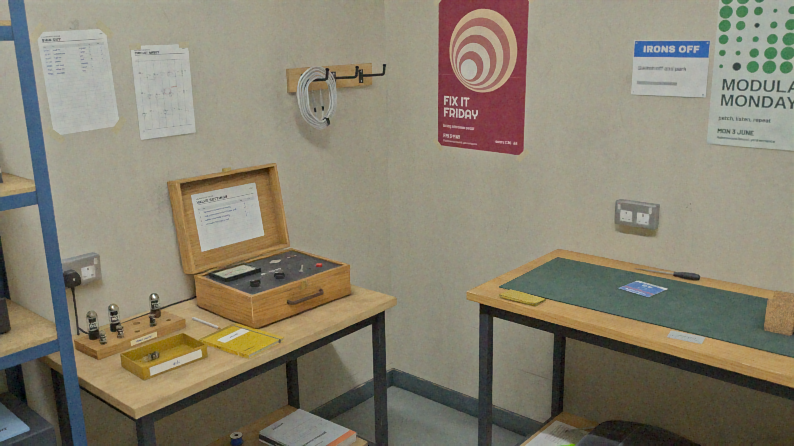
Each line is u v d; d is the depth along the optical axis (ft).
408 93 10.389
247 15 8.631
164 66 7.910
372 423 10.660
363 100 10.321
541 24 8.817
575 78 8.671
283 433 8.939
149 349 6.963
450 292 10.635
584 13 8.433
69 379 6.184
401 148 10.687
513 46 9.121
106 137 7.551
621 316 7.020
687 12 7.689
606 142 8.580
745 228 7.751
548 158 9.128
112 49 7.456
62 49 7.074
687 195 8.083
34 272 7.204
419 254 10.882
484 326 7.856
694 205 8.055
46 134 7.089
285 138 9.354
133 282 8.038
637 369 8.918
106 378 6.567
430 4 9.825
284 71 9.176
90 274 7.508
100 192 7.593
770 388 6.029
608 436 8.232
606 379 9.230
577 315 7.080
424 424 10.604
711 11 7.532
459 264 10.417
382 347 8.499
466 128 9.846
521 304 7.389
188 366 6.769
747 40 7.356
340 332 7.940
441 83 9.966
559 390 9.397
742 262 7.843
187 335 7.145
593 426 9.167
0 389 7.129
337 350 10.708
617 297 7.487
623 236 8.682
